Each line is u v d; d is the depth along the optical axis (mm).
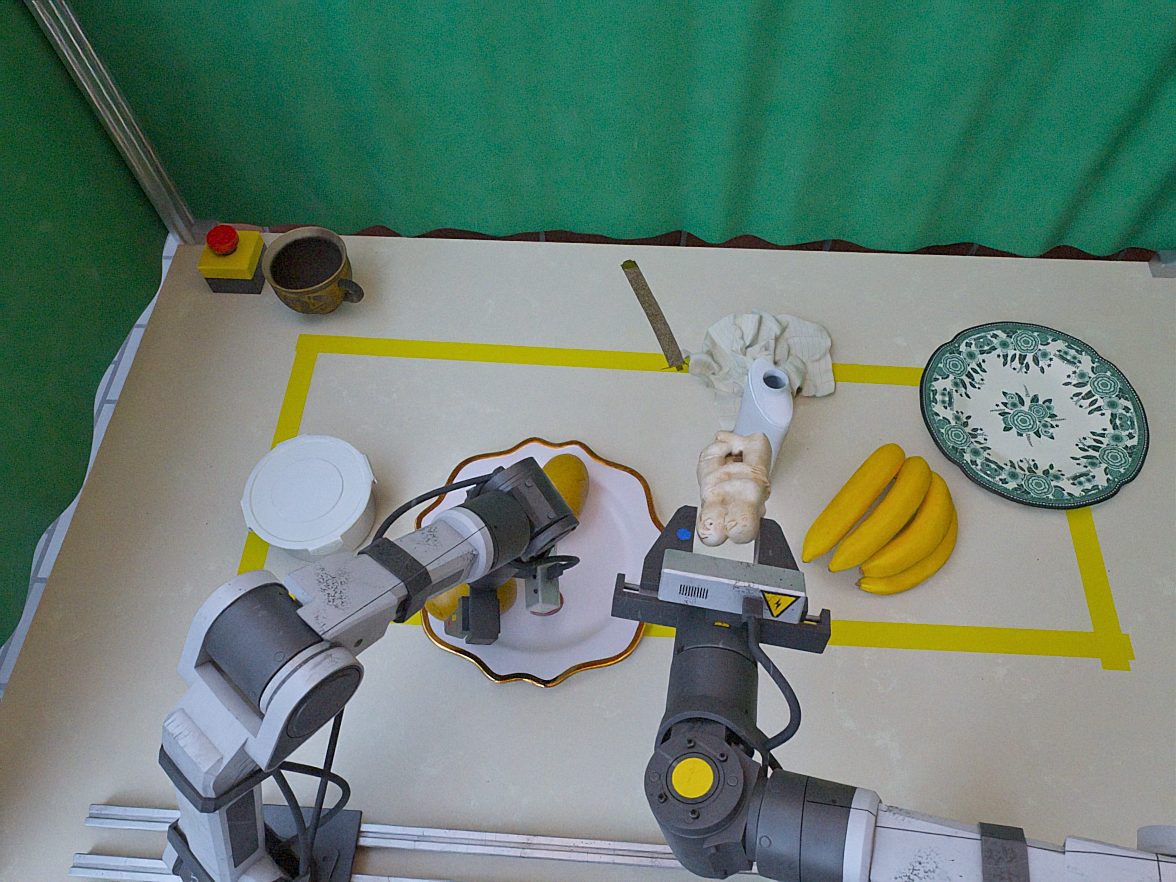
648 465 1030
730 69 958
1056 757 857
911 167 1056
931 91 962
